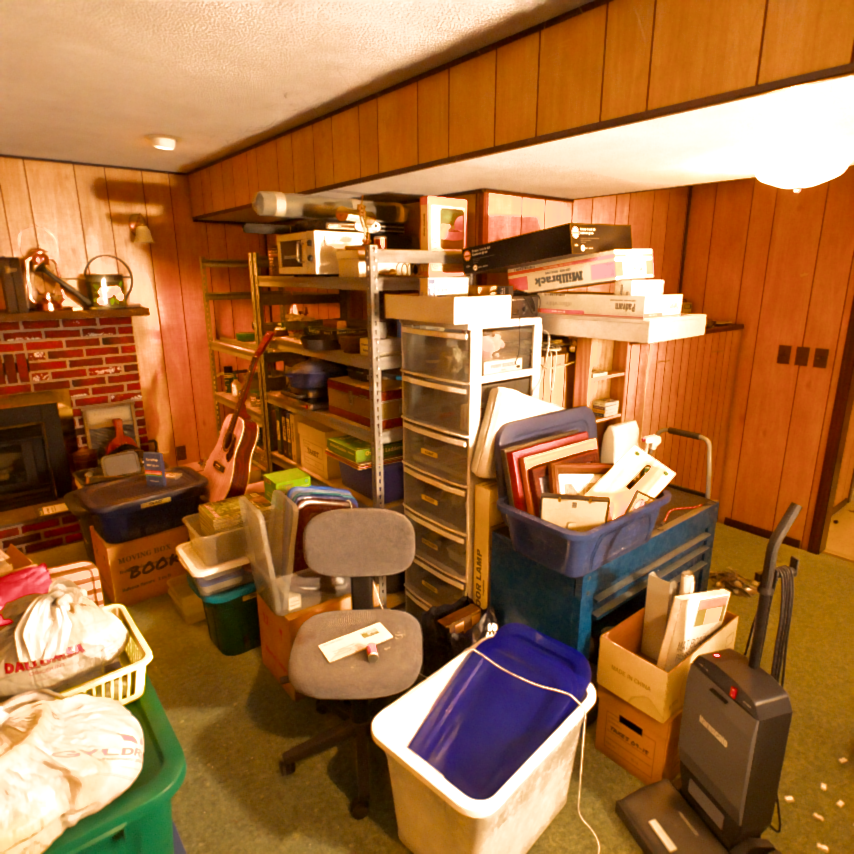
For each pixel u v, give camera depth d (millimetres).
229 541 2531
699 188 3774
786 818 1852
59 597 1244
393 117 2243
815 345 3406
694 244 3858
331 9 1564
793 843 1771
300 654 1937
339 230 2695
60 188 3672
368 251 2377
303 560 2363
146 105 2455
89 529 3299
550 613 2104
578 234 2144
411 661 1905
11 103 2422
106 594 3146
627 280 2191
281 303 3474
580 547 1860
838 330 3304
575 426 2495
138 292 4073
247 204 3414
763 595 1580
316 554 2119
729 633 2081
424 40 1774
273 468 3623
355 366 2613
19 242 3516
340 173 2596
